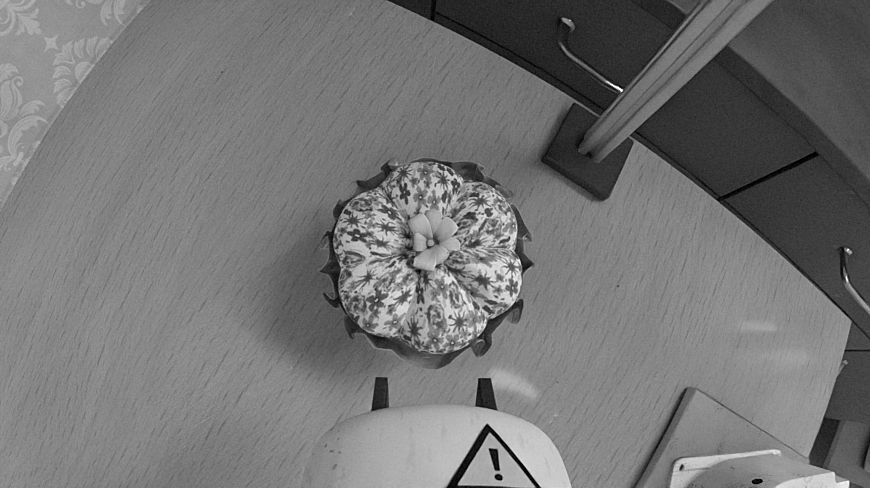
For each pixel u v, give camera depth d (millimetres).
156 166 307
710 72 335
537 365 296
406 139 322
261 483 266
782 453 277
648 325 306
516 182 321
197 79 324
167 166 307
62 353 270
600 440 287
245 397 278
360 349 291
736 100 340
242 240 300
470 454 90
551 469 94
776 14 286
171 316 285
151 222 298
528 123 332
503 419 105
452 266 211
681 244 321
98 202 297
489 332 229
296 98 324
